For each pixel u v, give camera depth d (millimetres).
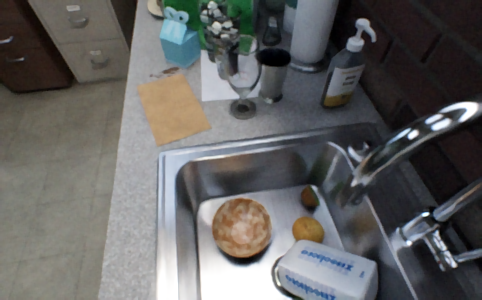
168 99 697
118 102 2006
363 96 703
